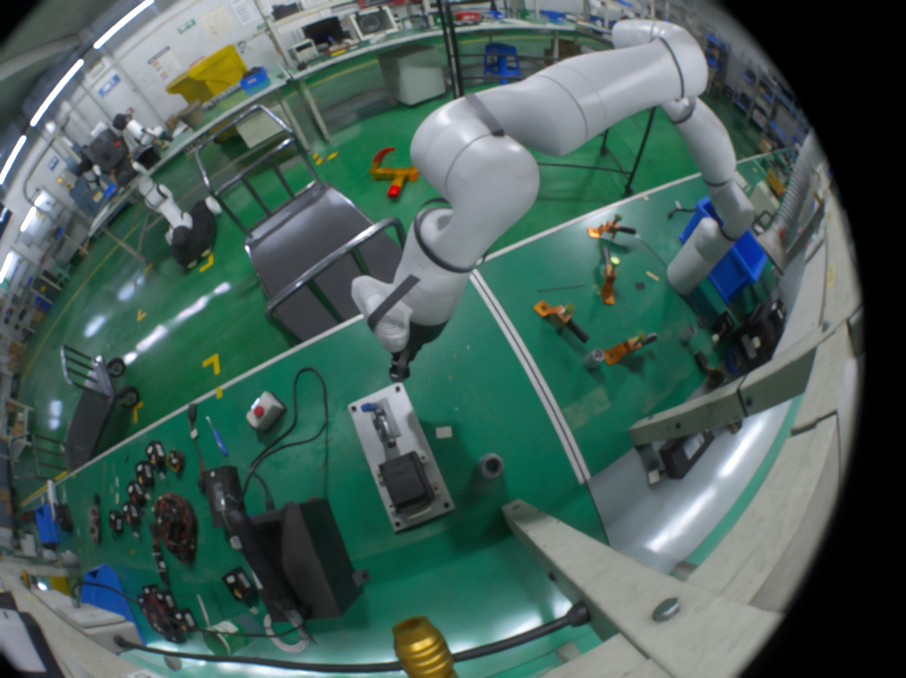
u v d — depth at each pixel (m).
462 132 0.165
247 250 1.654
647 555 0.337
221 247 2.224
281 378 0.681
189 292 2.136
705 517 0.306
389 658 0.394
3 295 3.062
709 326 0.442
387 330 0.292
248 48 2.800
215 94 2.276
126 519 0.610
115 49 1.564
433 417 0.567
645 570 0.087
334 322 1.305
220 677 0.402
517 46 2.848
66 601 0.186
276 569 0.373
